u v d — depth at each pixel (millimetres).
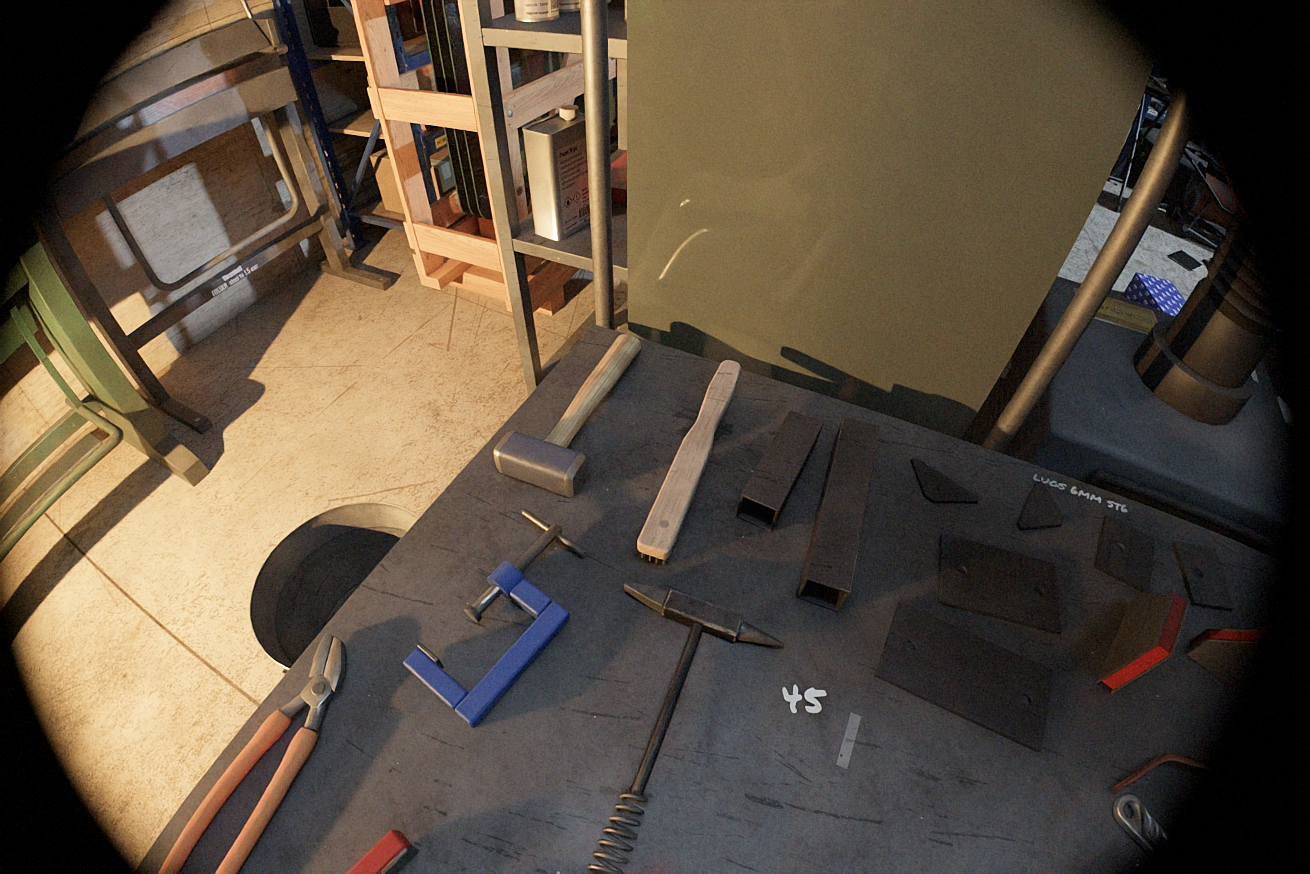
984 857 382
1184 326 739
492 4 1389
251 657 1327
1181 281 2620
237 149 2005
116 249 1732
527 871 382
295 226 2172
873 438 610
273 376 2016
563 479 577
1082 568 547
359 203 2645
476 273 2299
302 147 2009
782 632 506
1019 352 1004
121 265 1770
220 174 1984
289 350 2115
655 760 425
